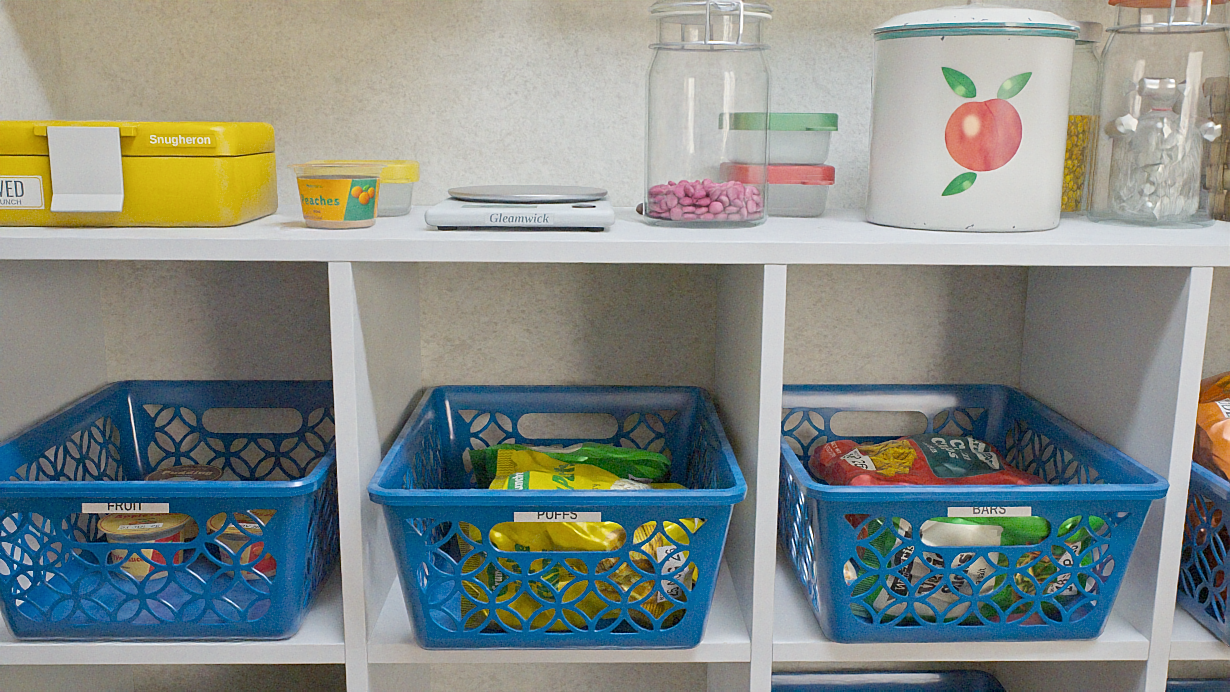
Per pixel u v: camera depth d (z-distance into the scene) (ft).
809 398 3.552
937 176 2.801
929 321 3.604
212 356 3.565
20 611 2.684
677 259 2.562
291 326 3.553
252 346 3.562
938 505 2.605
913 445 3.246
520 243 2.545
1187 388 2.659
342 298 2.562
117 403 3.480
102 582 2.659
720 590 3.066
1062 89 2.800
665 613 2.661
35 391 3.110
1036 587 2.700
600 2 3.406
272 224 2.845
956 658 2.785
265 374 3.582
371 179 2.733
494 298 3.552
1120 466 2.822
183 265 3.505
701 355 3.607
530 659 2.756
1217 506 2.692
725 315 3.332
